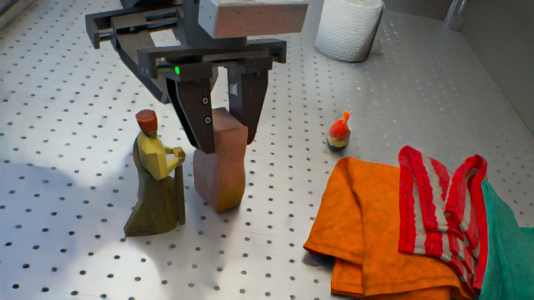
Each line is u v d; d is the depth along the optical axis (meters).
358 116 0.702
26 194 0.460
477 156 0.497
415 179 0.478
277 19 0.345
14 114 0.547
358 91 0.762
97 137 0.546
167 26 0.476
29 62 0.634
